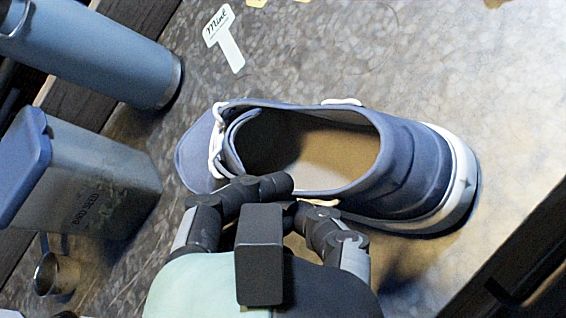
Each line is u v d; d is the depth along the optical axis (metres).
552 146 0.330
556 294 0.826
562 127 0.329
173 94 0.613
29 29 0.490
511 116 0.352
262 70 0.532
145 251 0.582
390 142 0.303
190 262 0.187
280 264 0.155
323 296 0.175
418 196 0.322
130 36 0.571
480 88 0.372
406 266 0.374
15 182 0.493
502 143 0.352
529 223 0.336
